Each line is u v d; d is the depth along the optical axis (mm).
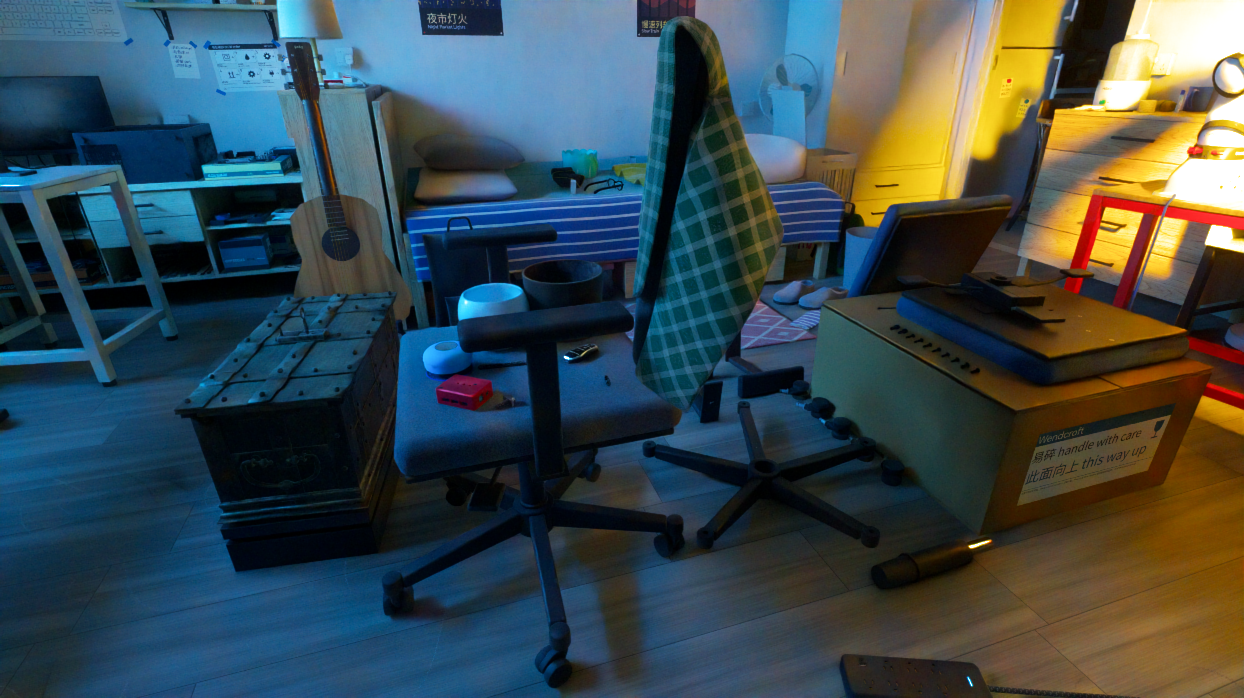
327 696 1031
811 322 2517
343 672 1073
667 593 1229
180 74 2896
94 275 2624
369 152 2203
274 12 2914
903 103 3586
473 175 2512
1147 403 1372
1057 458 1346
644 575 1273
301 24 2010
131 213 2207
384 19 3064
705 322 764
